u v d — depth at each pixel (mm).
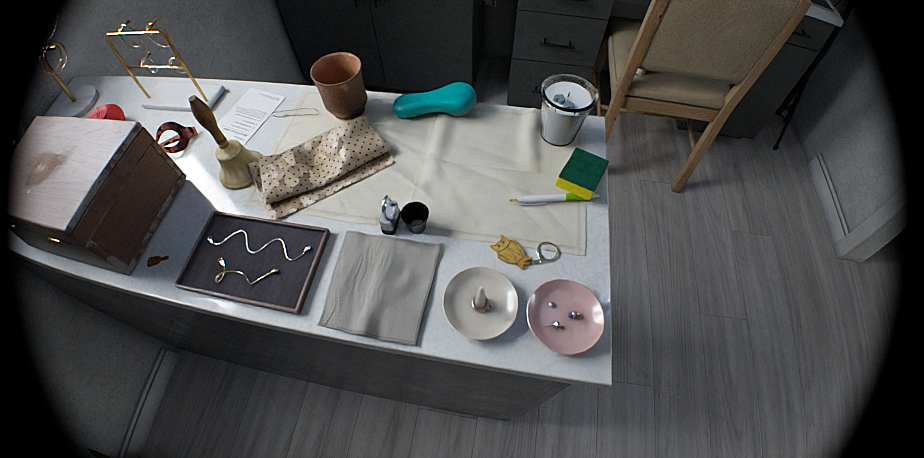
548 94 607
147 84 781
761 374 1268
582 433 1201
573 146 660
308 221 592
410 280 536
